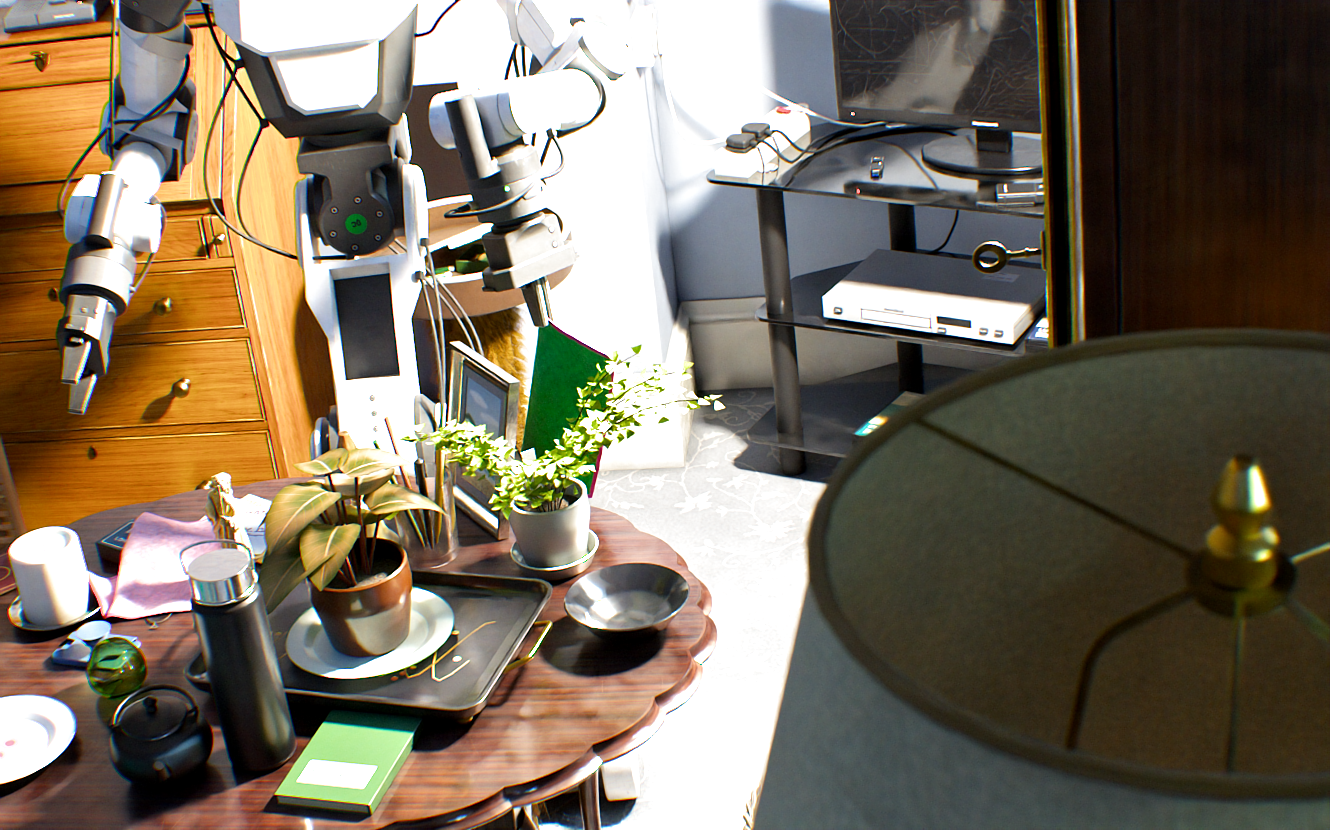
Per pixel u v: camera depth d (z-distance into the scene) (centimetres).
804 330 415.5
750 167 360.6
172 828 205.8
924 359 415.7
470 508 256.9
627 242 378.4
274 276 355.1
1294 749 82.7
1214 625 79.1
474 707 214.2
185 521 263.9
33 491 365.3
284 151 363.7
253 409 352.9
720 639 341.2
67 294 260.4
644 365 389.3
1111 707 82.6
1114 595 78.3
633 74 369.0
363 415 280.5
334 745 213.7
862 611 71.6
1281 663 79.6
